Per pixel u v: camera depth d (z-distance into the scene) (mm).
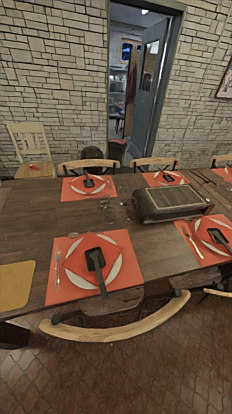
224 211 995
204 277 948
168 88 2019
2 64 1522
